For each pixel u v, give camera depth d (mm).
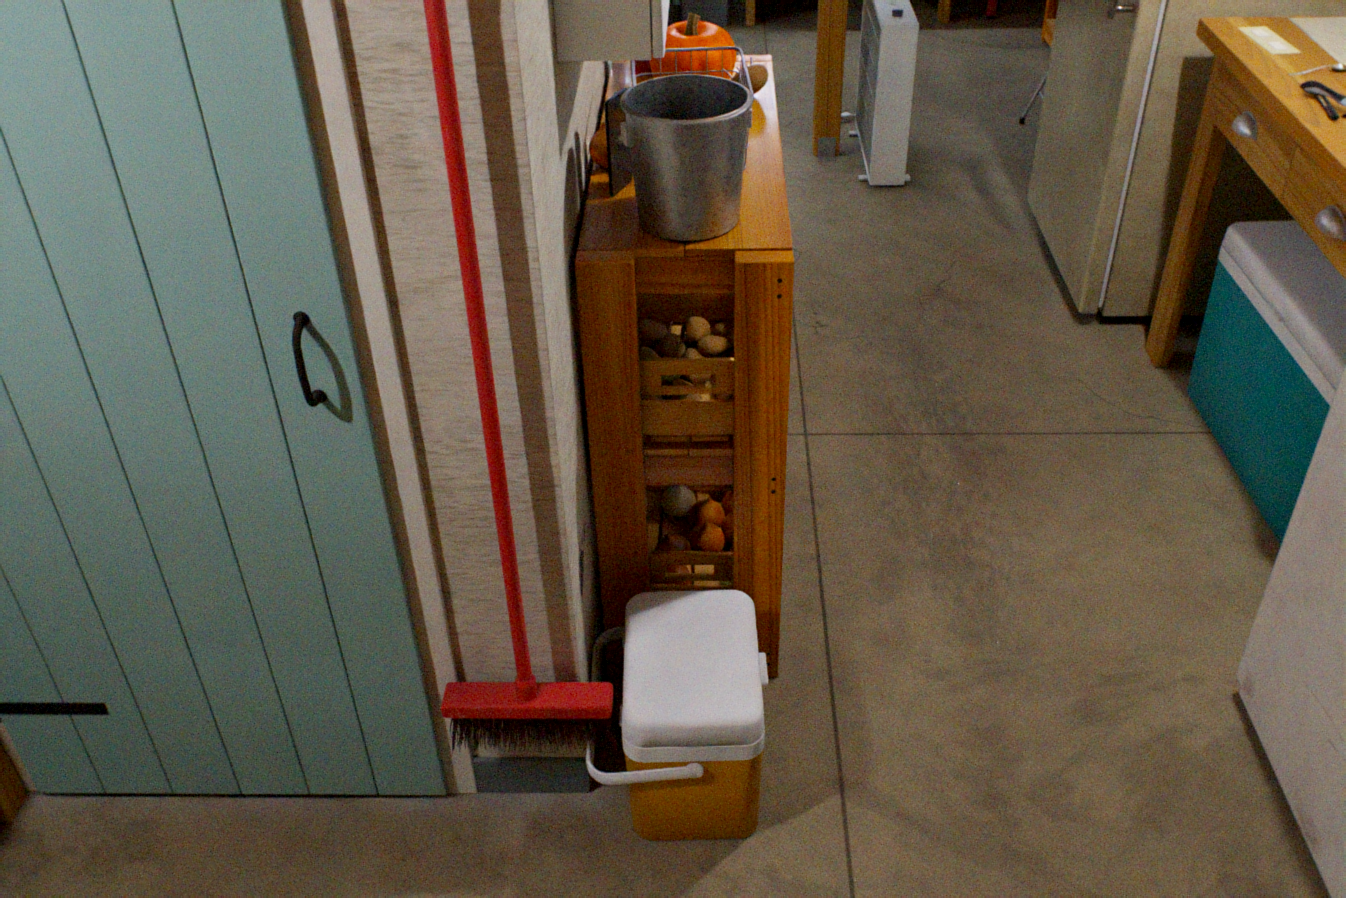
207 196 1494
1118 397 3127
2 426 1708
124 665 1988
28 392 1673
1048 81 3669
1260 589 2561
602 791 2189
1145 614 2510
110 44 1386
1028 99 4732
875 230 3890
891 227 3904
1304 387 2534
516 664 1930
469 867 2071
